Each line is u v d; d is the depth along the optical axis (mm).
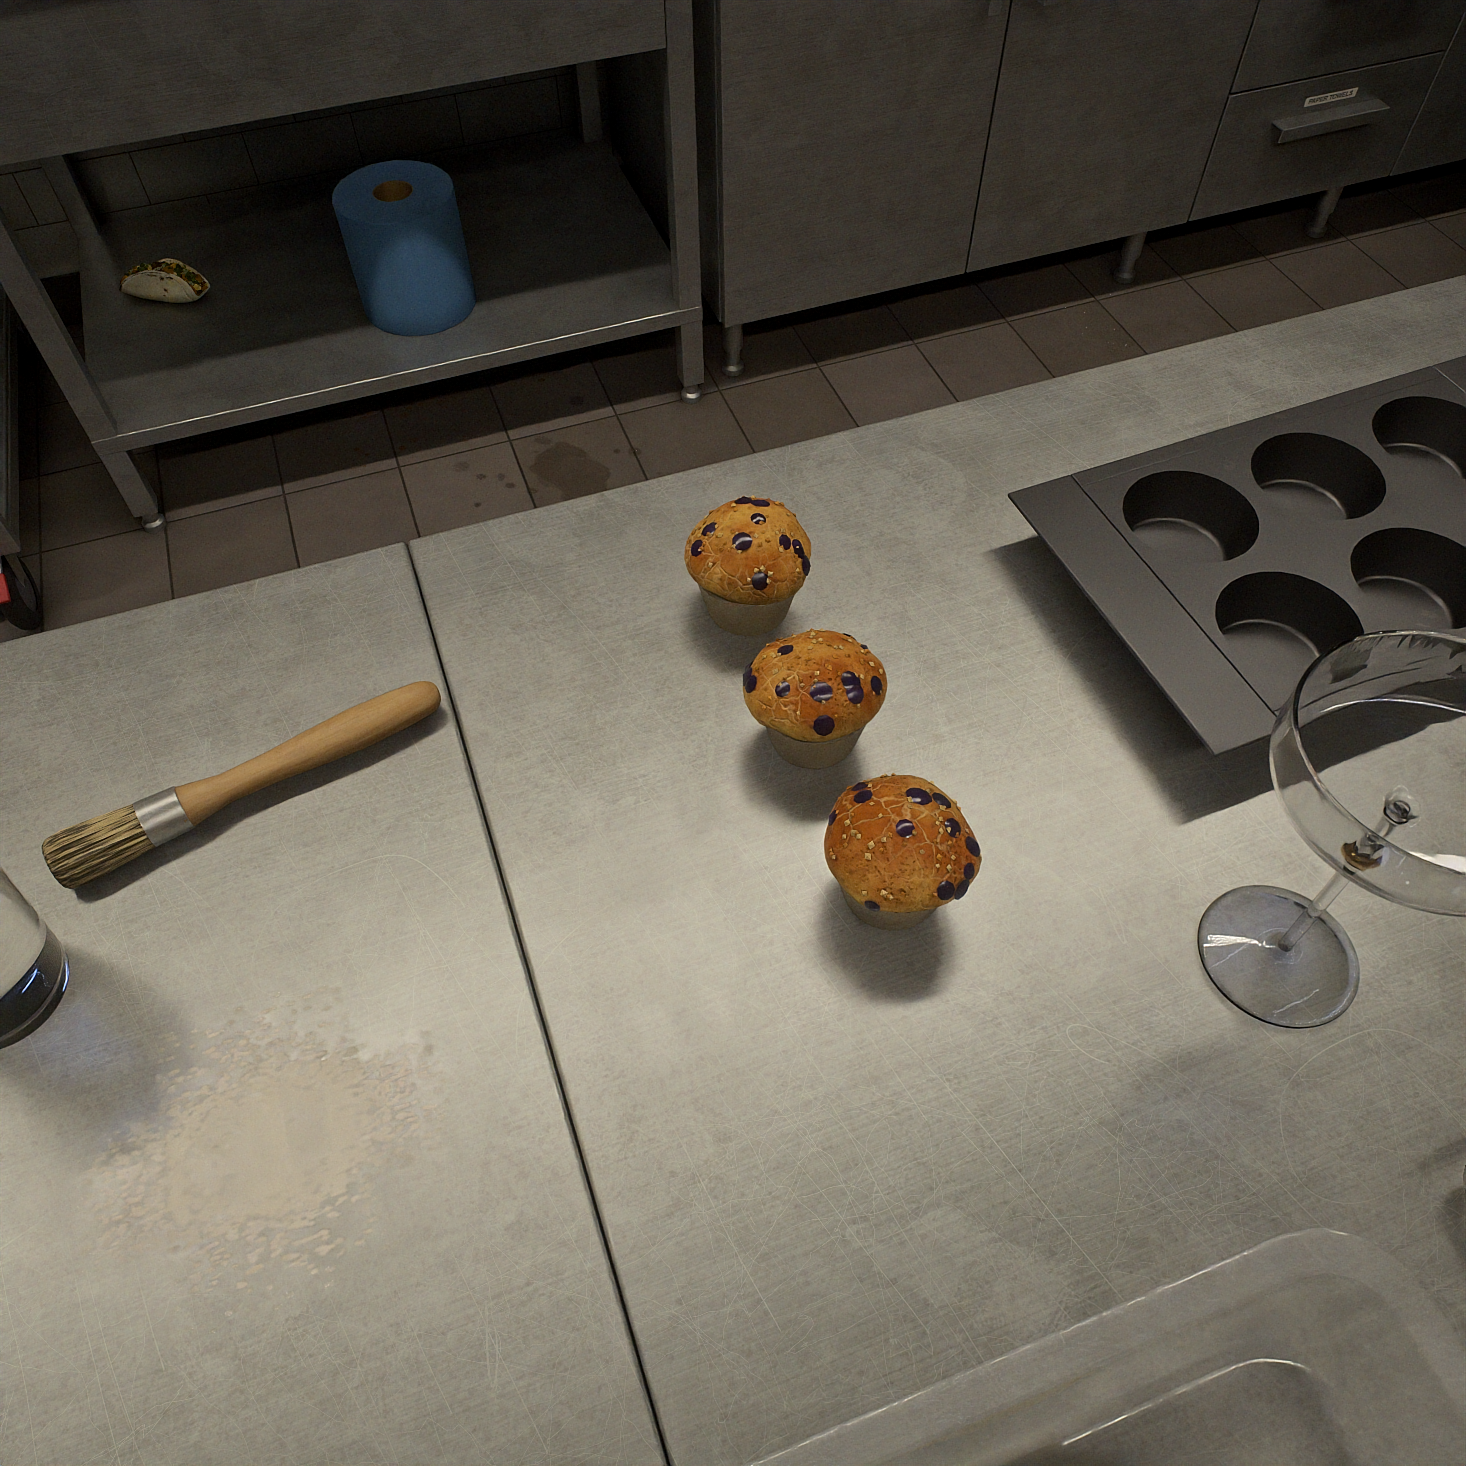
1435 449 721
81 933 540
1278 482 708
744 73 1710
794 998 518
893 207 1972
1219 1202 466
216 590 666
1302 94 2086
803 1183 472
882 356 2237
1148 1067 498
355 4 1481
